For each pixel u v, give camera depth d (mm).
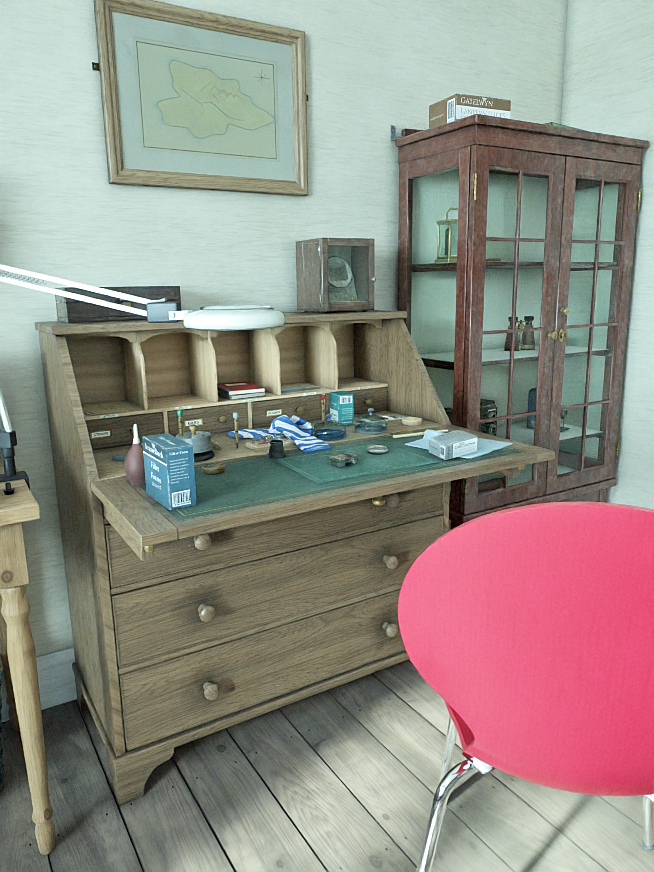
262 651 1626
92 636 1547
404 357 1922
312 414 1887
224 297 1917
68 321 1552
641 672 773
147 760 1508
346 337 2121
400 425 1809
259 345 1886
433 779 1556
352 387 1945
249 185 1873
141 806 1490
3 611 1238
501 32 2260
